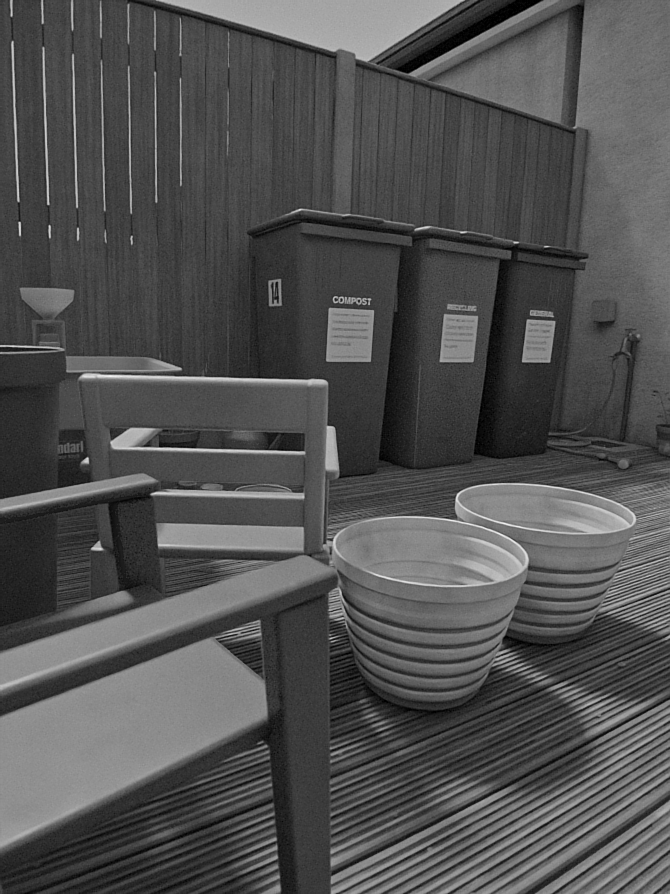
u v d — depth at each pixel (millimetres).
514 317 2662
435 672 854
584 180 3510
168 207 2359
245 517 864
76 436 1962
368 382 2336
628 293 3332
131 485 678
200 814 700
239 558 885
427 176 2960
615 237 3371
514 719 893
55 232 2168
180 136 2331
